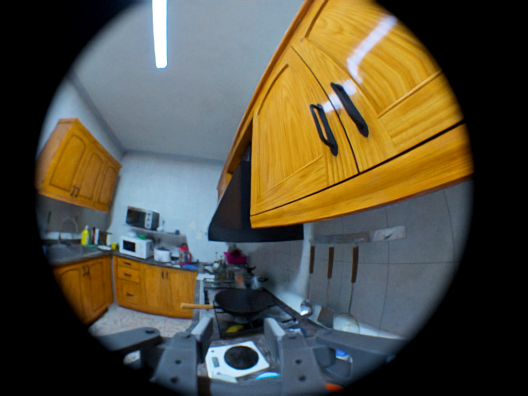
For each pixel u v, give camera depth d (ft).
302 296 1.857
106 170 3.847
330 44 0.562
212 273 4.425
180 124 5.006
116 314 2.145
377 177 0.399
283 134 1.254
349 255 1.316
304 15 0.723
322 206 0.715
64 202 1.865
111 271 3.089
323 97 0.711
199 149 6.997
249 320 1.557
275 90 1.546
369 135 0.431
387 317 0.532
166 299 3.742
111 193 4.372
